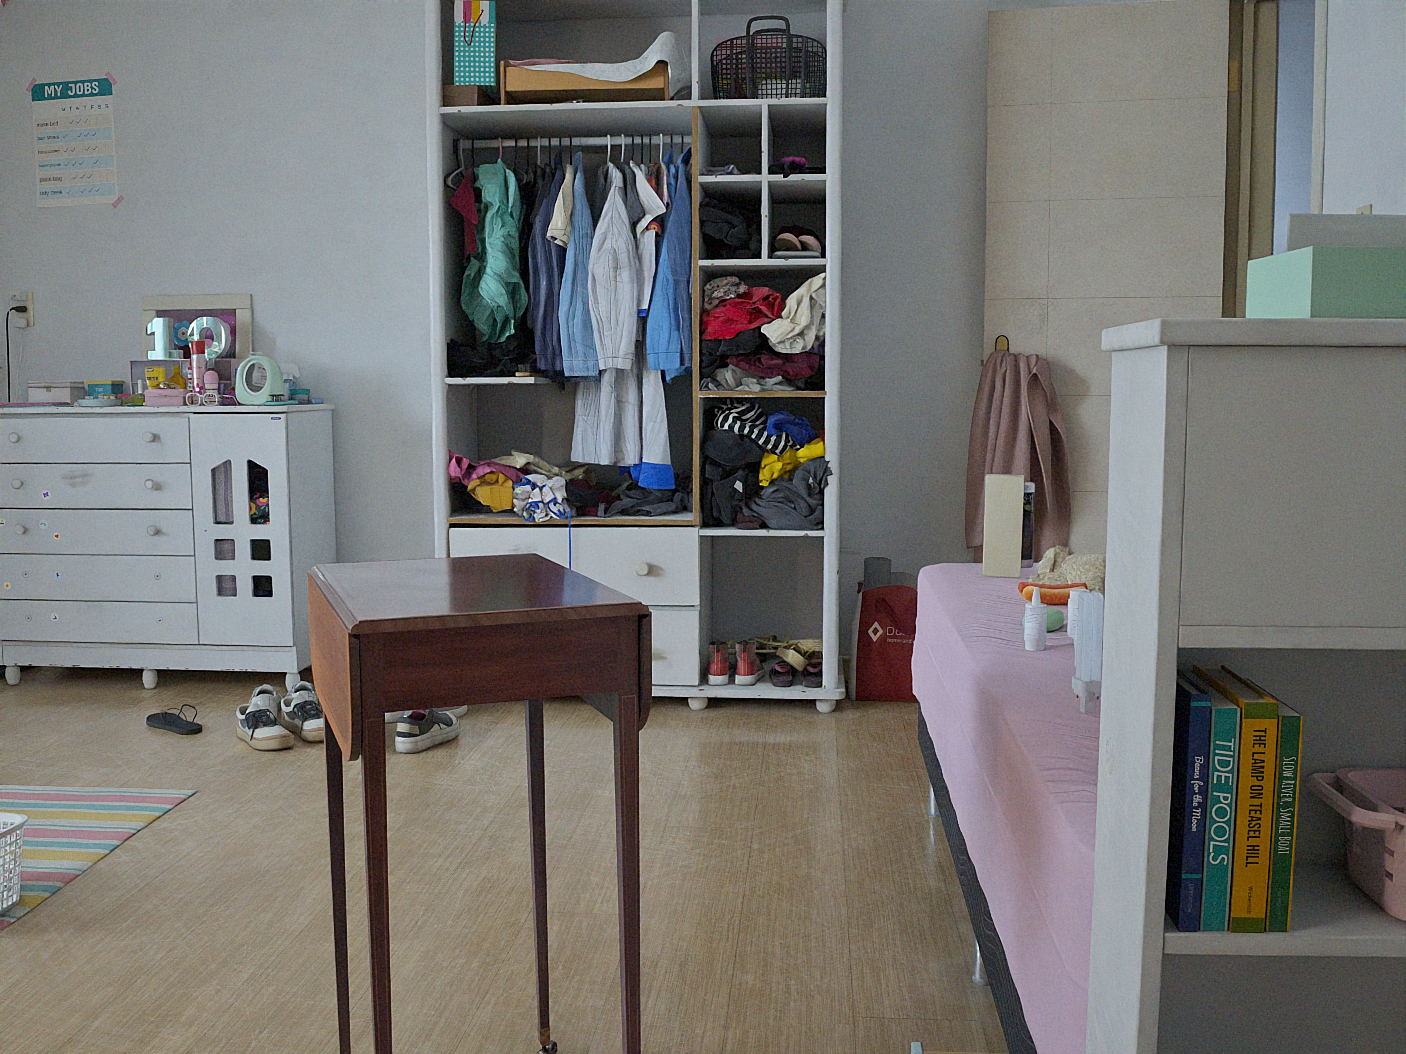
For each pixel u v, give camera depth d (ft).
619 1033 6.226
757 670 12.739
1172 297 12.528
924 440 13.630
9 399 14.163
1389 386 2.793
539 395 13.854
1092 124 12.541
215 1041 6.108
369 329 14.036
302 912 7.667
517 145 12.822
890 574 12.959
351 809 9.579
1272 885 2.963
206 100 13.919
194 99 13.930
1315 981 3.441
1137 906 3.020
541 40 13.437
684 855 8.642
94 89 14.014
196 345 13.352
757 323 12.060
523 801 9.781
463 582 4.889
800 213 13.396
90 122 14.053
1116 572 3.284
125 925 7.442
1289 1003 3.454
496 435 13.945
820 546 13.761
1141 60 12.360
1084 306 12.748
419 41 13.642
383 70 13.711
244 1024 6.282
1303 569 2.853
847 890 8.021
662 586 12.398
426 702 4.225
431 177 12.154
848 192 13.418
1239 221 12.408
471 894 7.965
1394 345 2.763
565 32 13.406
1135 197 12.514
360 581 4.918
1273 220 12.439
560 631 4.372
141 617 13.220
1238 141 12.362
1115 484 3.302
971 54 13.151
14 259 14.317
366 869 4.244
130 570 13.175
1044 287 12.826
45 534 13.218
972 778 6.107
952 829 7.202
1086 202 12.636
